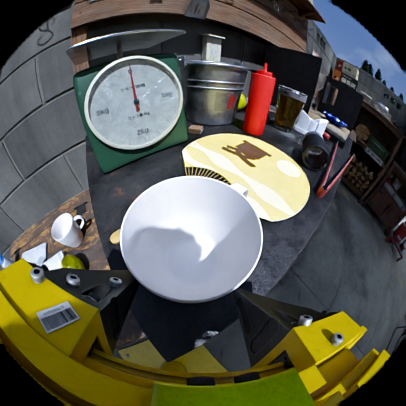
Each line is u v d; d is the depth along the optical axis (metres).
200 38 0.308
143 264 0.096
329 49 0.525
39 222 0.360
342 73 0.698
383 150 0.751
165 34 0.124
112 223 0.172
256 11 0.182
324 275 0.821
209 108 0.318
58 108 0.236
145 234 0.114
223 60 0.429
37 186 0.319
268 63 0.429
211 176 0.227
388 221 0.894
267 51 0.383
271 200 0.201
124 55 0.249
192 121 0.370
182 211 0.137
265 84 0.230
